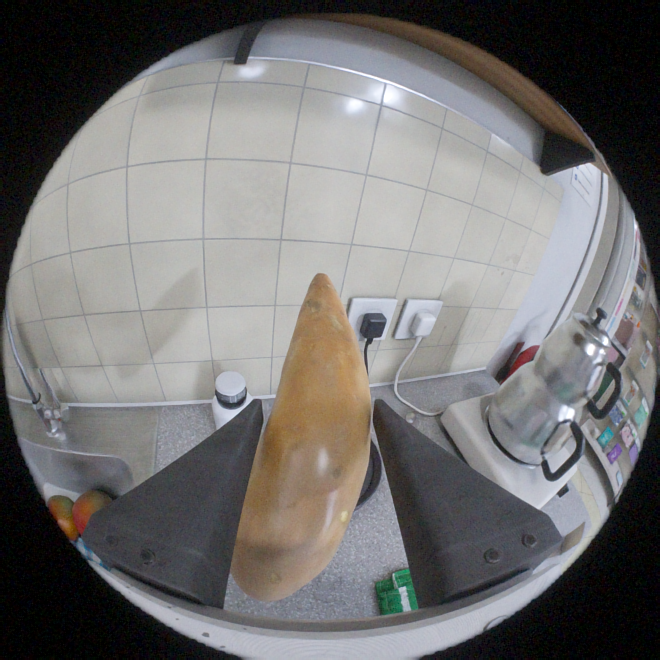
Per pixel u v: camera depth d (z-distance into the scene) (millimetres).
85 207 218
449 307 516
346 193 327
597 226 512
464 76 240
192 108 204
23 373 225
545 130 309
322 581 270
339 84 231
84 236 239
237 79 197
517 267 509
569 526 315
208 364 427
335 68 214
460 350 620
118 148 195
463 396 610
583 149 234
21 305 224
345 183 318
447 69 232
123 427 381
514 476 362
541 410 339
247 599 229
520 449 368
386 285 439
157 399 437
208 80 185
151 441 378
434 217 384
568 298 677
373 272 416
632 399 1205
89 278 274
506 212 411
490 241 443
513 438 376
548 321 722
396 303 456
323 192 318
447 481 71
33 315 250
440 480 72
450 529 53
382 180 328
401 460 84
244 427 100
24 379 228
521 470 373
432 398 589
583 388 289
